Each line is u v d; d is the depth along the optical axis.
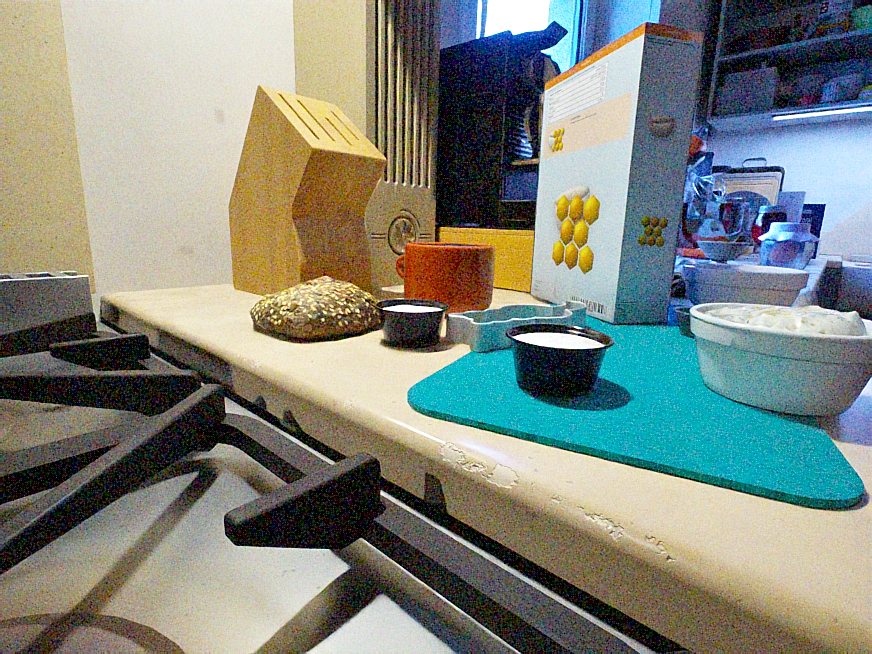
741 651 0.130
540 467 0.185
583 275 0.498
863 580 0.129
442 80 0.736
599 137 0.463
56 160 0.493
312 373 0.289
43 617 0.155
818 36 2.066
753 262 1.565
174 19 0.572
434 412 0.228
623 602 0.153
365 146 0.534
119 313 0.507
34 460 0.207
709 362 0.262
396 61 0.642
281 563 0.185
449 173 0.751
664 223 0.440
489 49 0.672
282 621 0.158
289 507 0.151
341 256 0.547
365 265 0.576
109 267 0.559
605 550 0.154
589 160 0.481
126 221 0.566
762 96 2.216
